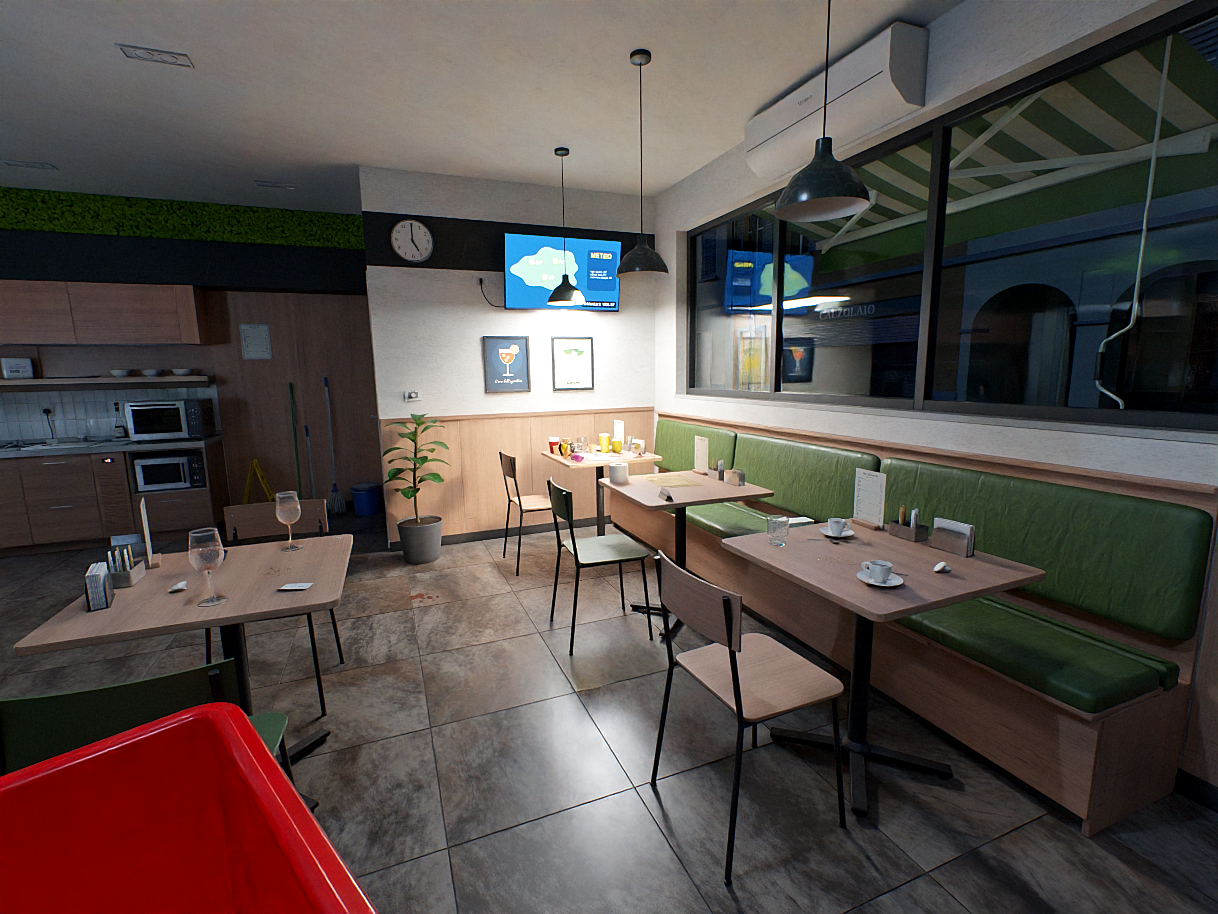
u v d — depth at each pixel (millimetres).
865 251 4308
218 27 2308
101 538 4565
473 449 4431
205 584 1685
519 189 4292
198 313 4800
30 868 689
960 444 2378
